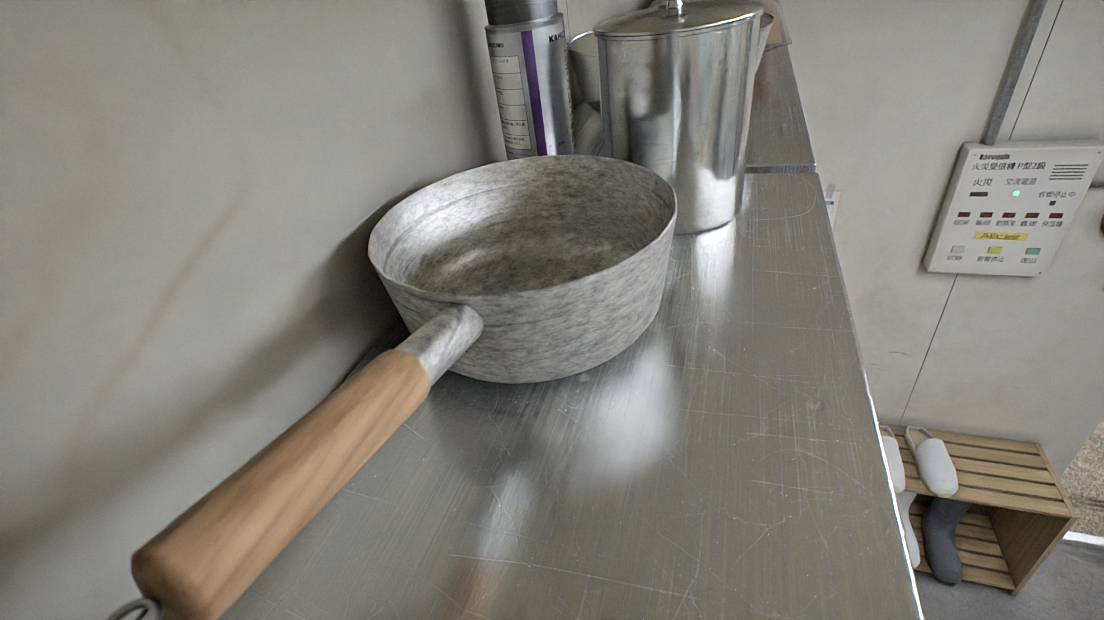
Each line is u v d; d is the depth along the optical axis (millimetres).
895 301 1726
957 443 1898
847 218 1621
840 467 232
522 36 404
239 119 255
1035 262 1467
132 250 214
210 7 237
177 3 223
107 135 202
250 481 141
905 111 1408
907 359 1834
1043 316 1601
